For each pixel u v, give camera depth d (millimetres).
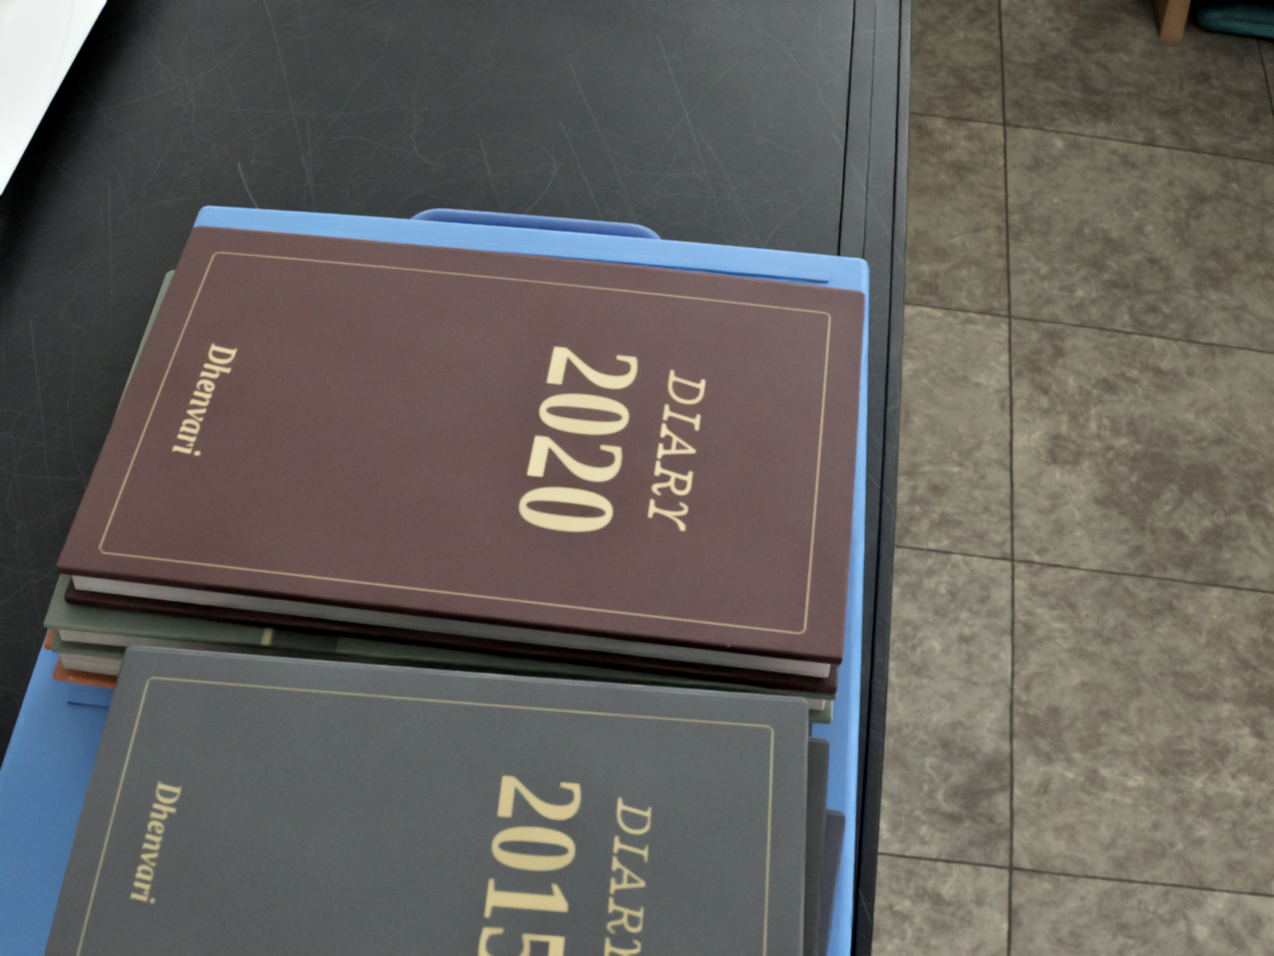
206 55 919
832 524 598
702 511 600
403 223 799
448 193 854
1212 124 4171
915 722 3146
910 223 3915
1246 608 3306
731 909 501
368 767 527
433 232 796
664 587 581
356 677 545
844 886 608
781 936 496
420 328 649
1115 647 3248
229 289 660
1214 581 3343
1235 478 3498
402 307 655
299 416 623
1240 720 3157
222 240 676
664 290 662
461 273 666
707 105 898
